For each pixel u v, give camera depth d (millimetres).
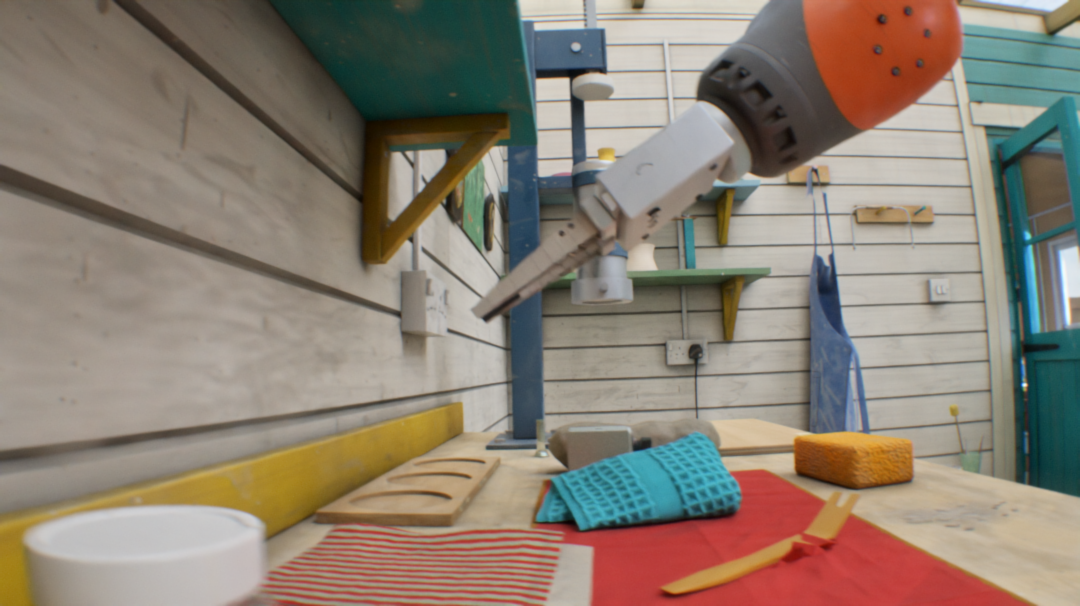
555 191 1057
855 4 379
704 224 2324
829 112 398
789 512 455
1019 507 392
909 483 521
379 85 628
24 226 228
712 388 2263
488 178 1902
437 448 958
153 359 323
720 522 440
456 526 459
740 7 2428
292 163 518
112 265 289
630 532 426
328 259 602
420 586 299
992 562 292
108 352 284
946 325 2263
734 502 449
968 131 2330
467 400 1401
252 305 445
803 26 391
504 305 448
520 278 414
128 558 107
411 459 811
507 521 474
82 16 254
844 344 2057
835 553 339
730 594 293
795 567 323
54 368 245
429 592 290
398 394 840
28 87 225
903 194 2319
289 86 508
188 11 348
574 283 1020
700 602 285
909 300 2277
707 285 2301
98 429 273
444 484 608
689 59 2393
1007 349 2236
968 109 2340
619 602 292
